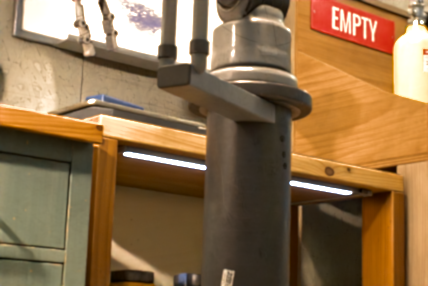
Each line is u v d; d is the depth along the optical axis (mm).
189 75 1055
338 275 2456
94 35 2073
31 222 1403
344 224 2498
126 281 1900
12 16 1967
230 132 1222
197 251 2169
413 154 2047
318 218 2441
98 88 2074
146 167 1833
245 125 1218
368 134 2161
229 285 1178
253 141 1213
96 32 2078
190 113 2226
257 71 1226
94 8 2083
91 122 1461
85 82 2055
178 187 2061
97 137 1463
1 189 1380
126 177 1956
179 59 2213
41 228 1412
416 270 1990
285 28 1272
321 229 2442
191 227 2168
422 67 2159
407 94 2156
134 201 2080
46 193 1426
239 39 1249
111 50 1827
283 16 1301
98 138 1464
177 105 2205
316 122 2304
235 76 1228
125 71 2126
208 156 1247
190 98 1114
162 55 1089
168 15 1101
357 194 1997
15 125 1378
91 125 1460
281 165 1225
